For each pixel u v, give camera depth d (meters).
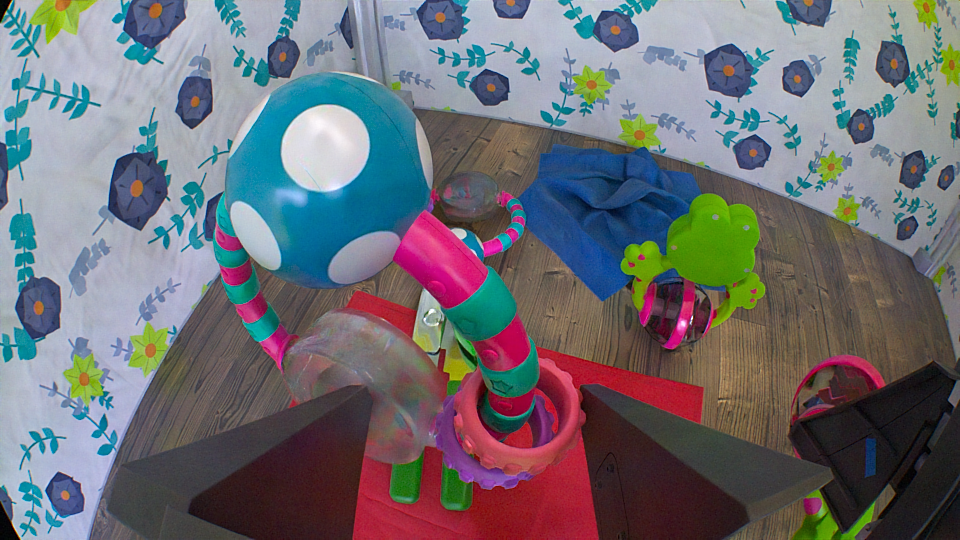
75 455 0.167
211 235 0.380
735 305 0.294
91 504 0.168
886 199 0.404
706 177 0.531
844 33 0.283
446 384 0.330
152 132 0.256
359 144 0.069
